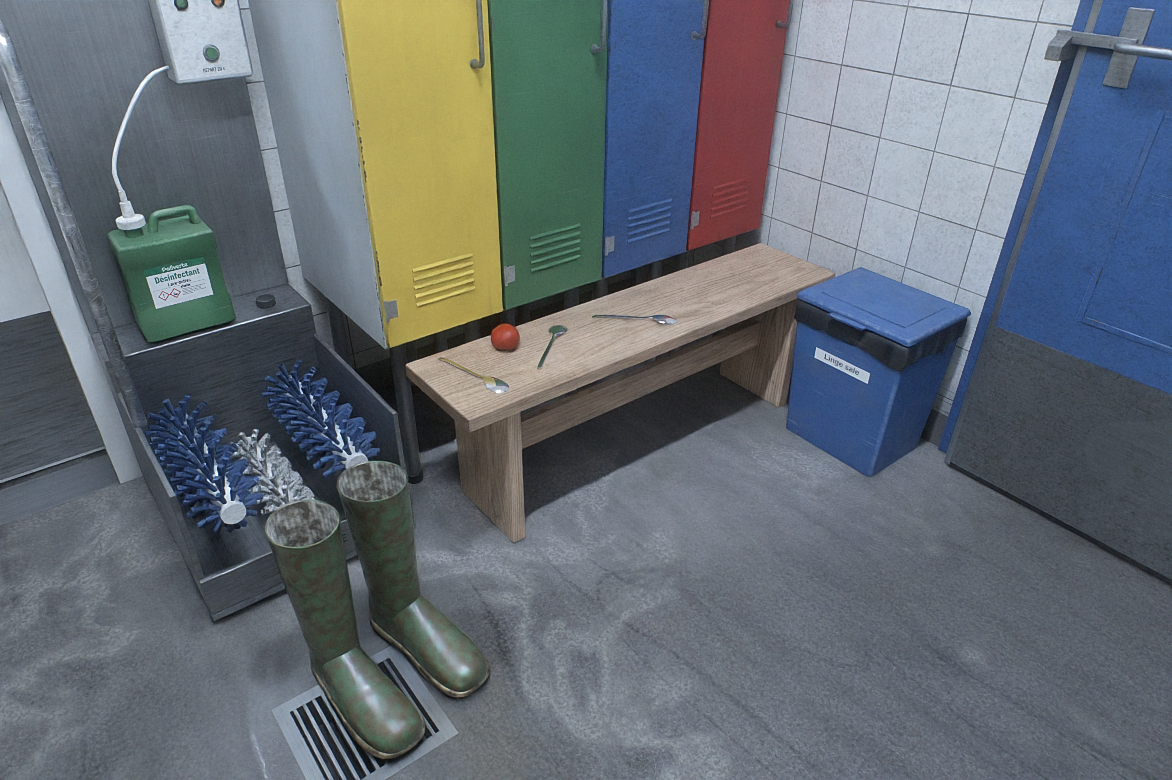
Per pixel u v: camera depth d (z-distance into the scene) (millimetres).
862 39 1936
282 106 1740
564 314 1918
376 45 1409
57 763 1358
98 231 1694
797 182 2229
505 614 1642
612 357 1745
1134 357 1629
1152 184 1505
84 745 1387
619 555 1789
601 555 1788
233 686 1490
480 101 1584
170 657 1545
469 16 1492
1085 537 1836
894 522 1888
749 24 1944
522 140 1685
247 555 1724
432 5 1439
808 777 1347
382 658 1547
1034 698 1481
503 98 1613
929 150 1893
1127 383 1656
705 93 1954
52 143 1577
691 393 2360
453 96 1543
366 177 1506
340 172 1593
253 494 1632
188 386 1813
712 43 1897
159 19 1545
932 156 1892
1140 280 1575
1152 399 1628
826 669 1533
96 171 1644
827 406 2050
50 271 1688
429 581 1718
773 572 1748
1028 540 1840
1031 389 1824
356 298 1766
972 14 1717
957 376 2030
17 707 1449
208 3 1578
